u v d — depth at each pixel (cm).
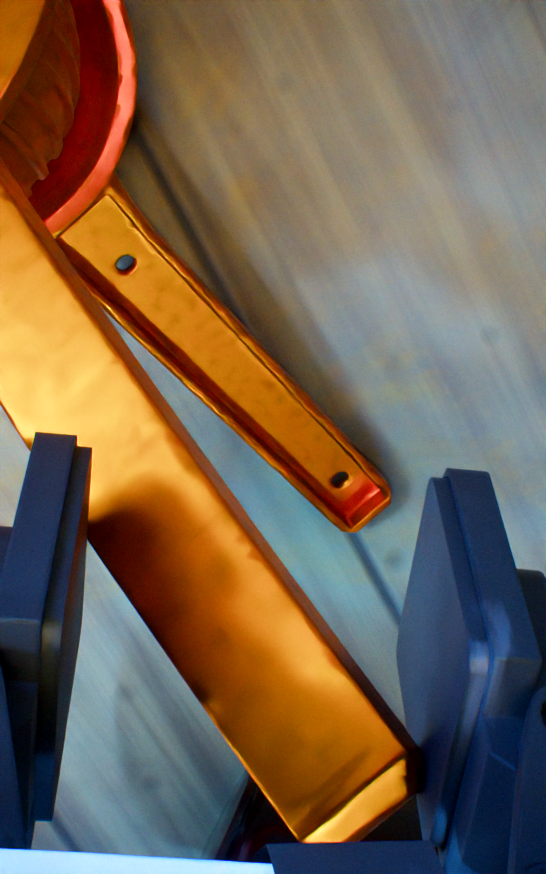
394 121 38.7
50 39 25.8
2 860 11.3
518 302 41.0
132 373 19.2
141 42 37.1
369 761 16.7
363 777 16.7
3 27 24.2
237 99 37.9
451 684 15.9
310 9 37.5
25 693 14.8
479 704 15.4
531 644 15.1
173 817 44.7
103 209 34.5
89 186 33.3
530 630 15.4
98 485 18.8
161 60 37.3
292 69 37.9
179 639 17.8
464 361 41.3
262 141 38.4
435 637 17.1
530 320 41.2
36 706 15.0
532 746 14.1
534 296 41.0
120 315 35.2
